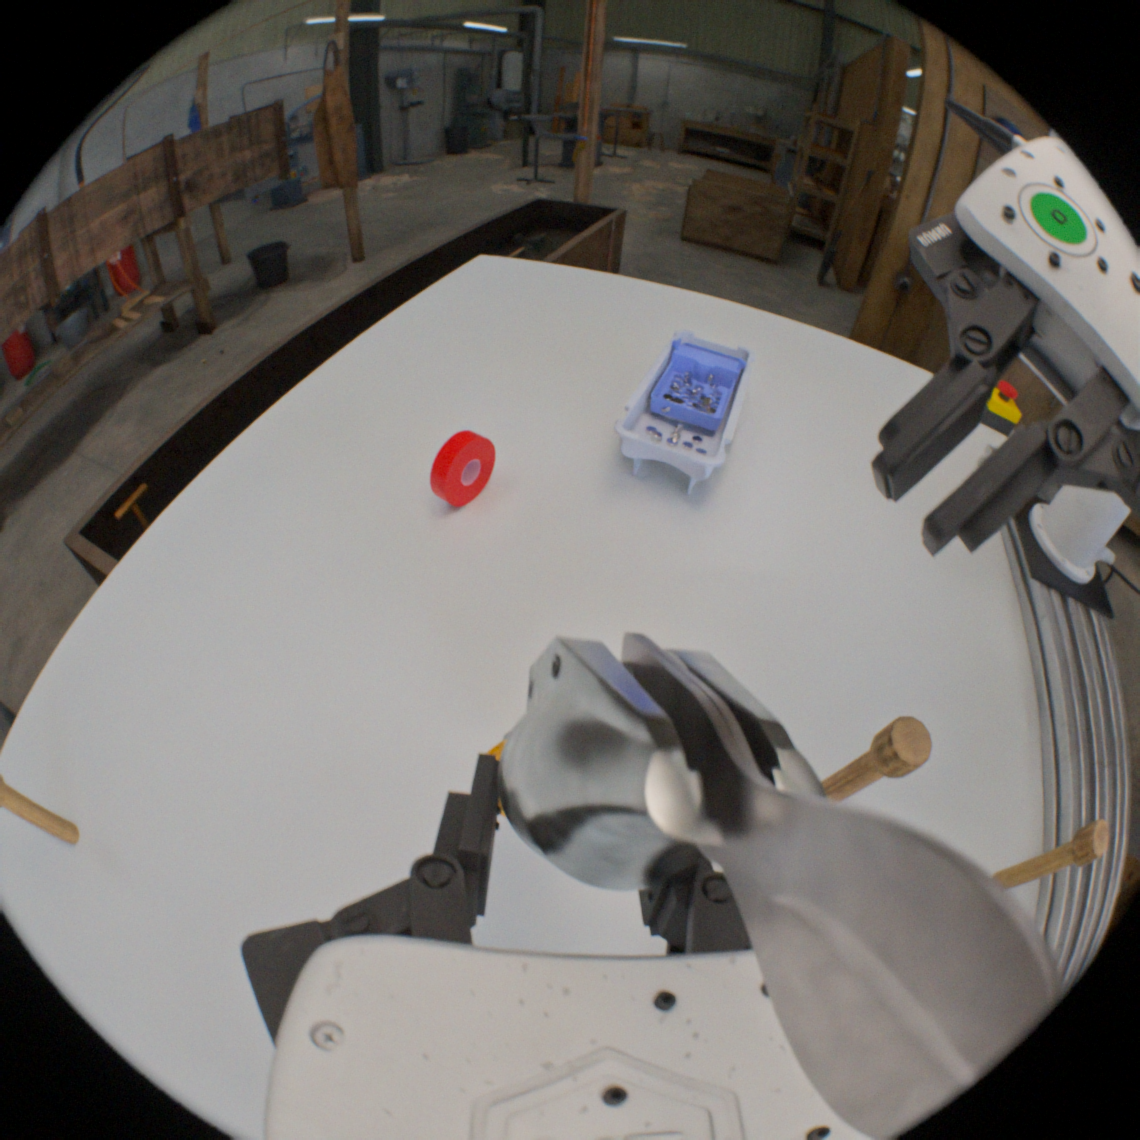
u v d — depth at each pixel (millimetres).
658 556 464
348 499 490
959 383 97
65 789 273
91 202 1241
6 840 213
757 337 772
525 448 548
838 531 500
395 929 89
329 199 4718
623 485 519
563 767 80
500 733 356
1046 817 294
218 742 328
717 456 444
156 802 289
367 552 450
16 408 1419
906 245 1932
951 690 386
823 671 397
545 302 795
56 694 323
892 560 480
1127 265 50
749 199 3150
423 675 380
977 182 85
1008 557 495
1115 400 70
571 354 683
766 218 3216
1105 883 202
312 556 443
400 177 5327
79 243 1324
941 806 319
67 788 274
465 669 385
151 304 2061
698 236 3533
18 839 223
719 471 544
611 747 73
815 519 508
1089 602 401
